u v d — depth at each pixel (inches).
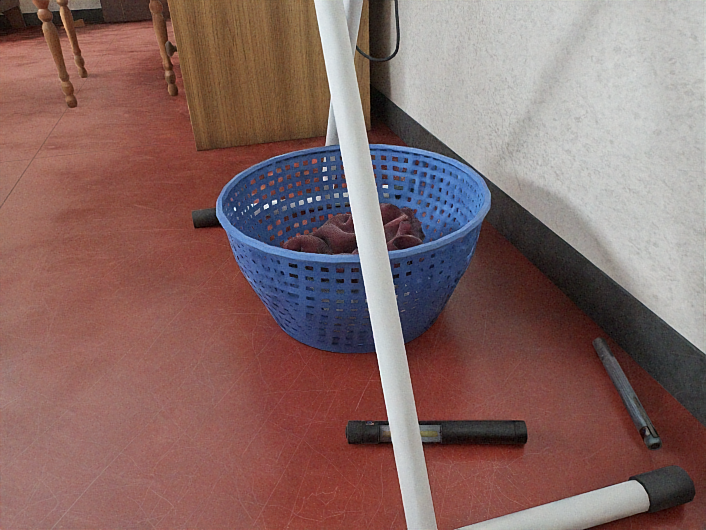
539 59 26.40
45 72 77.60
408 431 15.43
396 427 15.51
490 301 27.02
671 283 20.60
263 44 44.23
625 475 18.35
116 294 28.75
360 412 21.15
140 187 40.87
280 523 17.32
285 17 43.62
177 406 21.77
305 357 23.98
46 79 73.68
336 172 29.82
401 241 22.75
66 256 32.38
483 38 31.32
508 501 17.69
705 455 18.91
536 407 21.05
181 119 55.49
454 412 20.98
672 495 16.73
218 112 46.04
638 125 20.90
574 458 19.00
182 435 20.50
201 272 30.31
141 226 35.37
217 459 19.51
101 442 20.36
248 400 21.91
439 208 28.30
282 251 19.88
